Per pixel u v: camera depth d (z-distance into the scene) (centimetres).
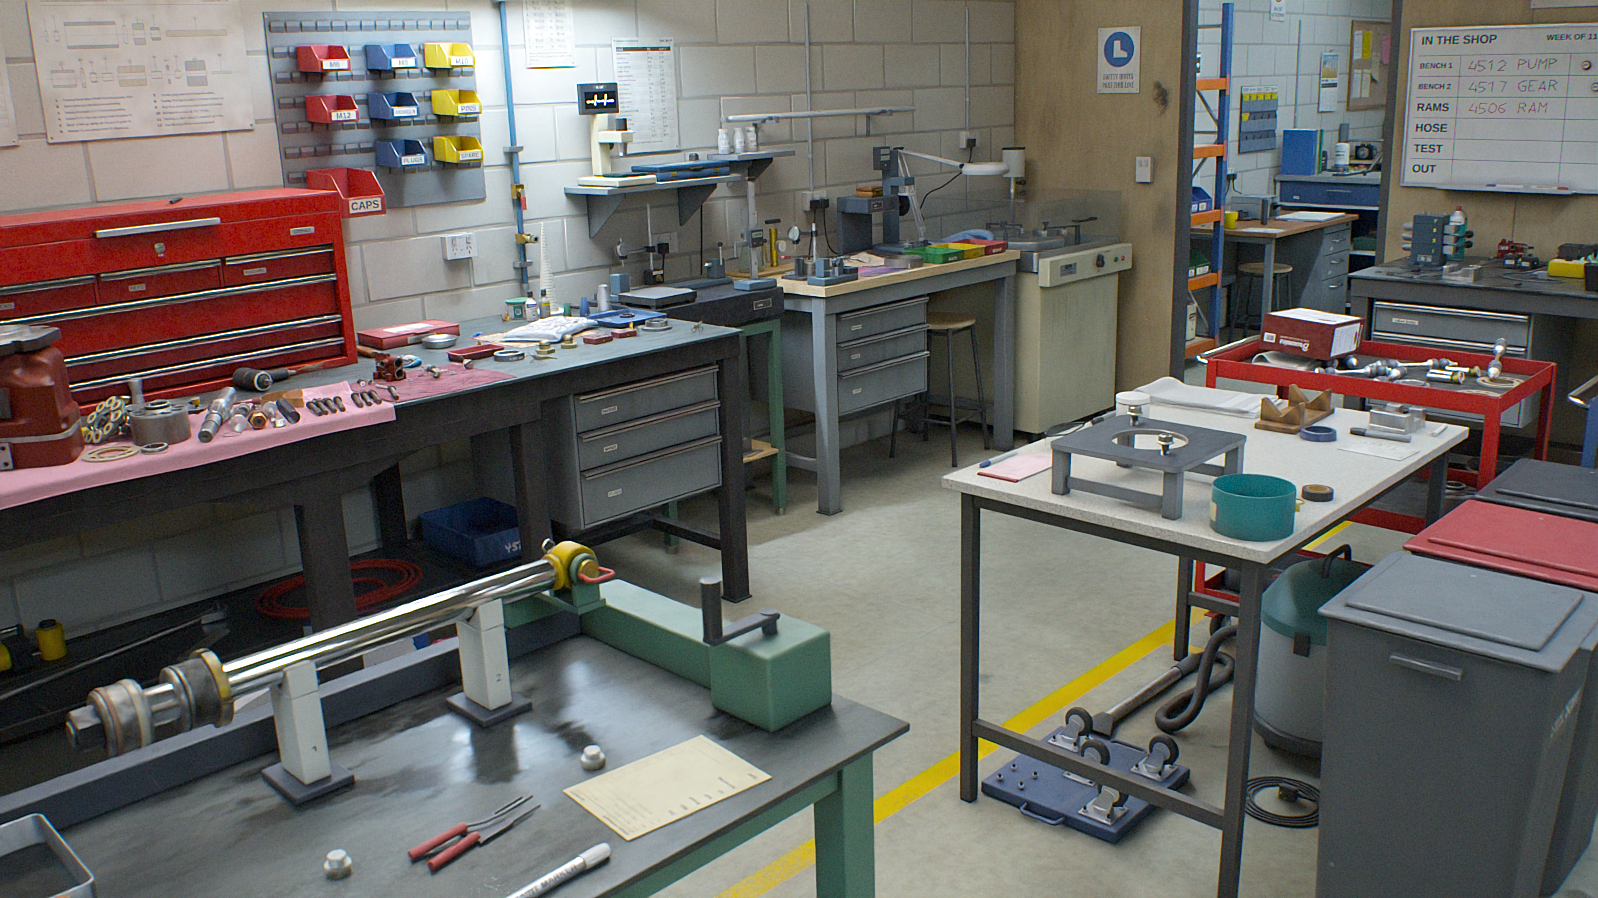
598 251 486.1
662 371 389.3
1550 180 486.9
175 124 370.1
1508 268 479.9
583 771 163.3
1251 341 393.1
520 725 175.8
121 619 383.5
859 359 512.6
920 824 297.5
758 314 485.1
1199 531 245.5
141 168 366.0
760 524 504.9
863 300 503.9
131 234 329.2
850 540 483.7
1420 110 515.1
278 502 310.9
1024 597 424.8
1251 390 684.6
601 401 378.7
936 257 536.0
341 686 177.7
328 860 142.1
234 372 351.5
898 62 586.1
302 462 313.0
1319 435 300.0
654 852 145.3
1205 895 266.6
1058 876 275.6
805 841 292.5
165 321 341.9
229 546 403.8
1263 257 825.9
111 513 282.7
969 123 629.5
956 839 290.9
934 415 648.5
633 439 389.7
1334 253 811.8
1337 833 241.6
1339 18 907.0
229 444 297.5
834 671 376.9
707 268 504.4
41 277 315.6
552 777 162.1
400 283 430.6
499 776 162.7
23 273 312.5
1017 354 591.6
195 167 376.9
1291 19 854.3
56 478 272.1
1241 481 251.5
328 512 320.7
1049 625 402.5
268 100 388.8
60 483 272.3
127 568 382.3
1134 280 626.6
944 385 626.0
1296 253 809.9
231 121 381.4
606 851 143.9
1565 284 441.9
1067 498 267.6
